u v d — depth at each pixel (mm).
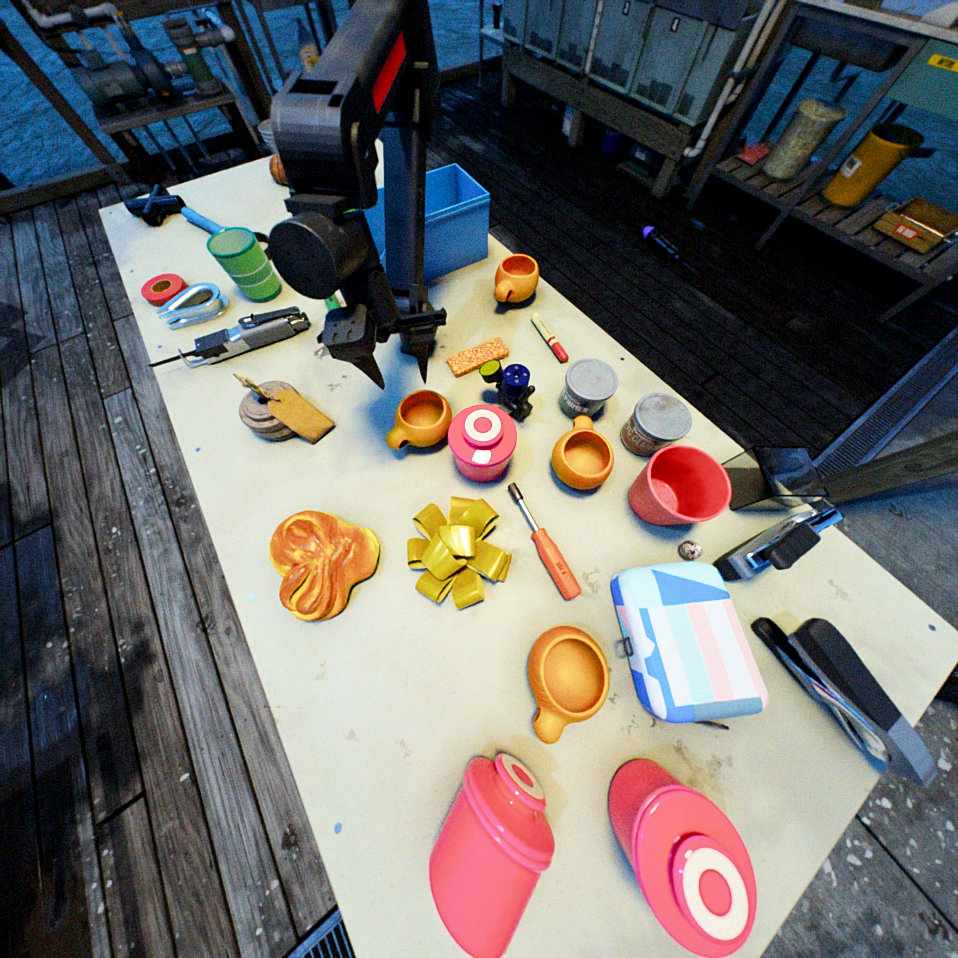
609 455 475
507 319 669
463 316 673
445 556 419
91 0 1885
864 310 1862
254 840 956
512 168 2543
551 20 2301
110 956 866
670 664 365
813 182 1750
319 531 445
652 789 310
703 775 366
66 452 1505
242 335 603
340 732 384
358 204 297
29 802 994
